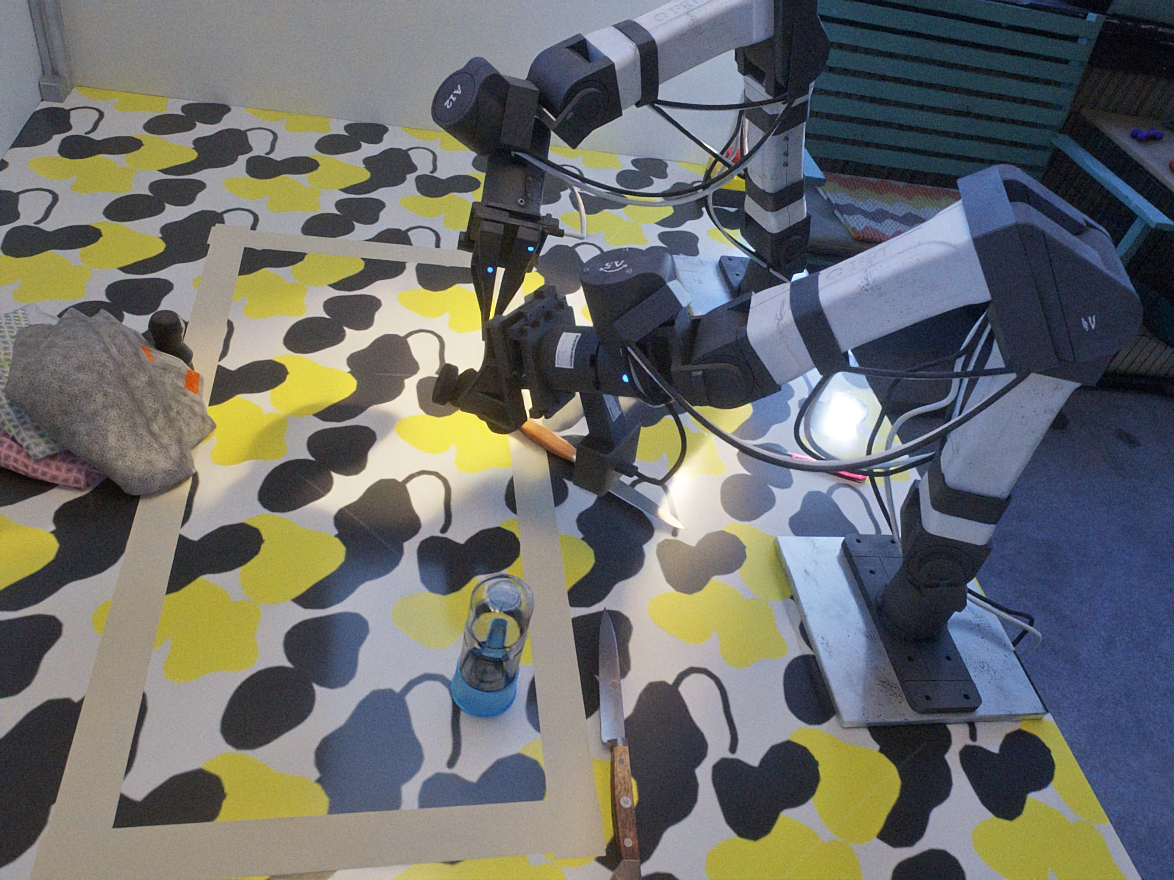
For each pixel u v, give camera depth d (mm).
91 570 740
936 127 2516
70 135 1207
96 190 1128
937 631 838
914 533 762
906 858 704
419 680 729
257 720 677
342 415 930
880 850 705
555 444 947
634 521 906
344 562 797
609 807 684
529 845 651
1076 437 2631
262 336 993
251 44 1302
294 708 690
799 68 913
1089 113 2747
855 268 640
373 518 840
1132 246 2324
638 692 763
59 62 1252
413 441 924
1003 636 882
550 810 673
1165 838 1708
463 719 712
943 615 815
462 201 1293
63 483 785
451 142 1418
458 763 685
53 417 756
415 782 668
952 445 723
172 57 1298
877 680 811
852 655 826
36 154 1158
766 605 862
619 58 819
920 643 840
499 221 792
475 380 791
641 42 827
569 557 855
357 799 650
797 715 779
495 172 833
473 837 647
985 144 2570
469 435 947
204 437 857
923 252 606
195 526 792
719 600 854
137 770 633
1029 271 571
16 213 1061
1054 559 2221
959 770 773
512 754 699
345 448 897
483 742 701
